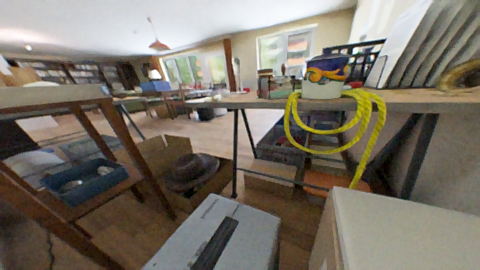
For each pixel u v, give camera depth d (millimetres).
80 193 430
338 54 289
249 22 3086
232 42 3988
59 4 2004
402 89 419
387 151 610
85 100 373
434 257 176
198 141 1676
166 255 274
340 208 249
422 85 418
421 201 567
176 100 2790
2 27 2529
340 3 2550
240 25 3213
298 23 3169
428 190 543
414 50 386
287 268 497
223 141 1624
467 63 269
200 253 273
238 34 3809
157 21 2730
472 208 396
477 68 265
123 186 504
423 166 582
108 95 5501
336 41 3038
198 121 2580
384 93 368
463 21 364
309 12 2817
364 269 170
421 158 435
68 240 384
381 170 887
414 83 428
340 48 642
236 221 331
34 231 702
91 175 582
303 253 536
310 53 3391
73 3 2005
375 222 222
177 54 5003
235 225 322
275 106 364
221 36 3871
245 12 2627
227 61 4185
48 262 567
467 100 230
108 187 492
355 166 953
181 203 696
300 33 3320
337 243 219
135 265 537
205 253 273
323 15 2934
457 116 475
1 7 1978
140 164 525
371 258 179
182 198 656
